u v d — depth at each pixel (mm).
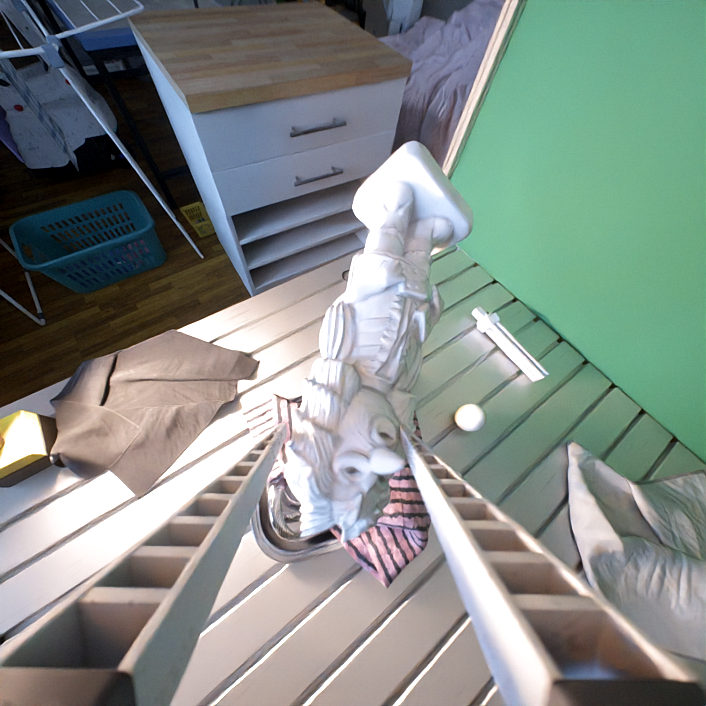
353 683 296
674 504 399
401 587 337
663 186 339
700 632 337
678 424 445
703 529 392
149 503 357
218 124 762
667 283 377
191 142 909
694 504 409
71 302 1432
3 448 326
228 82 721
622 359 467
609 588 350
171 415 398
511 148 453
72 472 366
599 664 53
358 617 321
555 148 407
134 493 360
